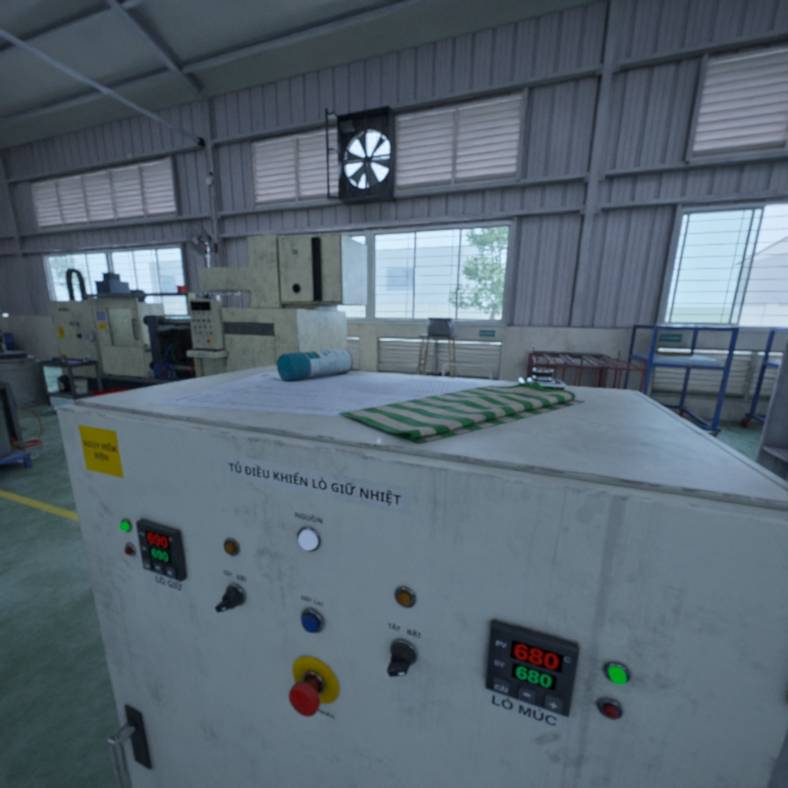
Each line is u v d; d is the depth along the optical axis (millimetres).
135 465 474
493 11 5527
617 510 279
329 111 6898
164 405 510
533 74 5709
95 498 521
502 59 5785
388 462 341
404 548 355
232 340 5091
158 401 531
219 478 424
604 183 5657
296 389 635
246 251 8180
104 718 1357
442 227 6523
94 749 1260
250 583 443
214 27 6248
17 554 2267
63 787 1158
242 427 426
